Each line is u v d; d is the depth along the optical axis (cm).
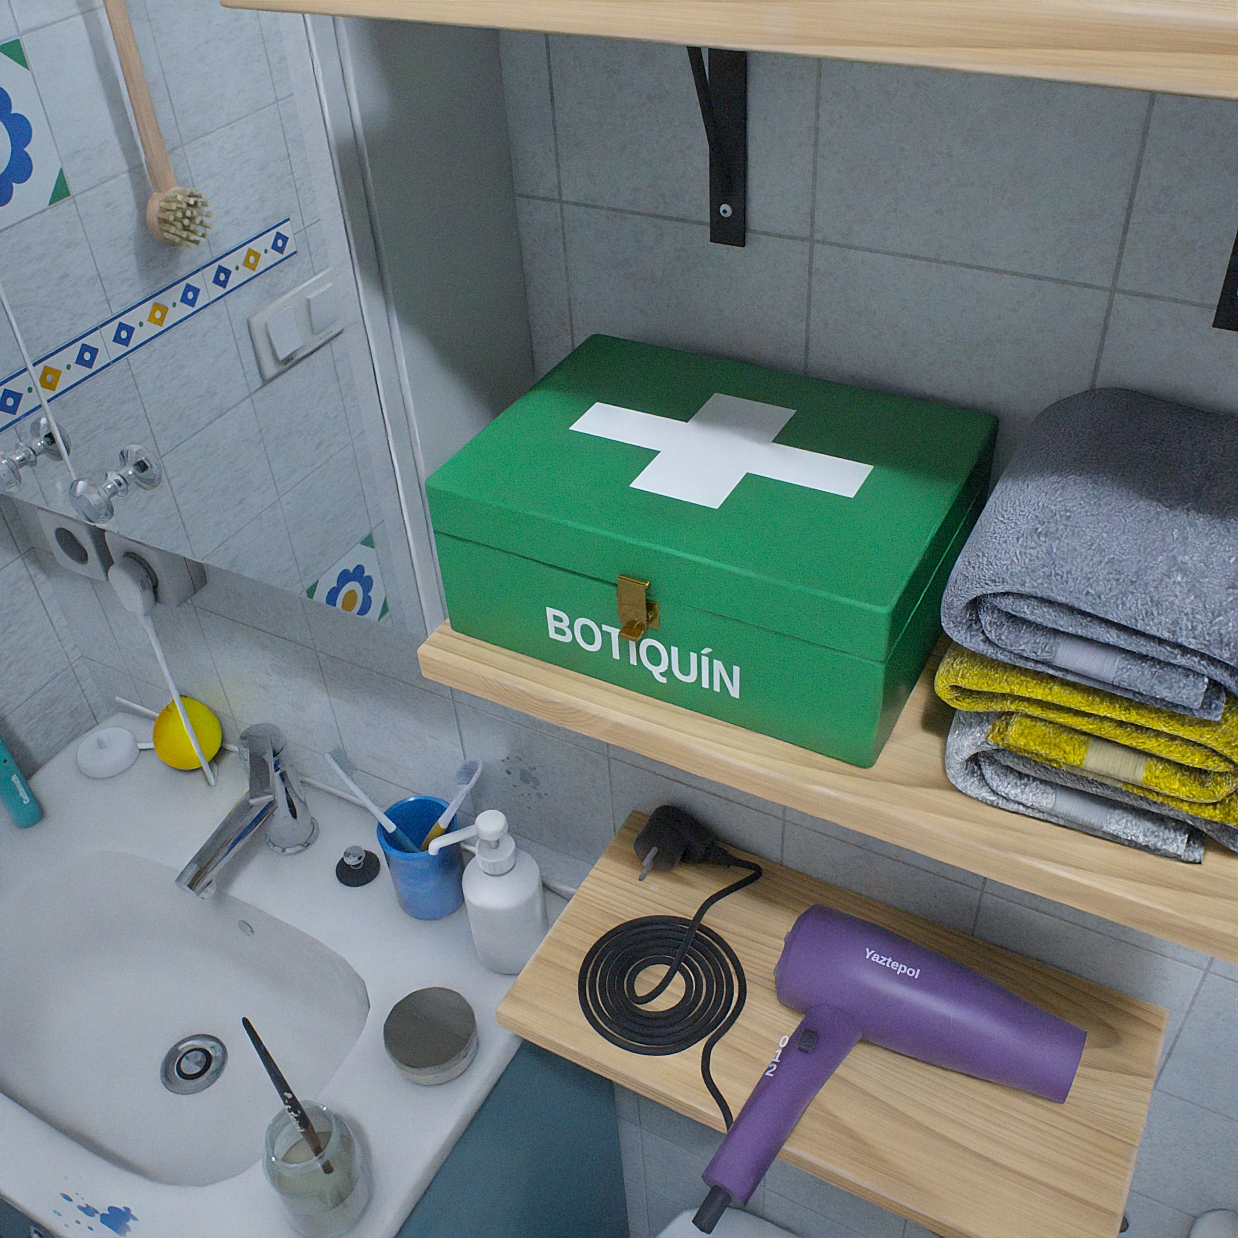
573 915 91.7
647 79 61.5
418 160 61.2
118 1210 91.0
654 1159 138.9
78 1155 94.7
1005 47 30.4
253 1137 108.5
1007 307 59.5
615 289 70.2
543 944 89.8
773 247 63.7
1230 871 50.3
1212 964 78.6
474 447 61.1
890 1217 120.0
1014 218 56.7
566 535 56.2
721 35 33.7
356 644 105.4
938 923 89.6
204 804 122.7
